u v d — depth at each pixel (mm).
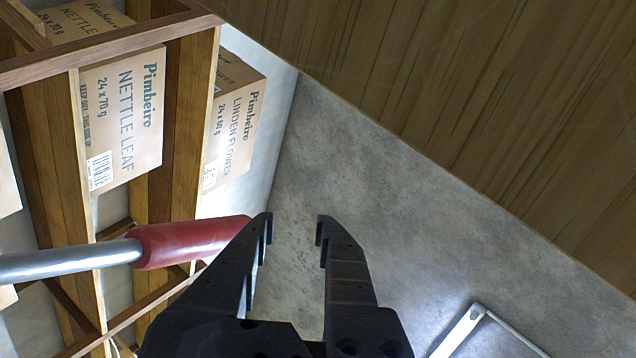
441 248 2351
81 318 1720
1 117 1358
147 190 1866
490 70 118
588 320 1992
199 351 113
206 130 1464
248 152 1826
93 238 1348
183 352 116
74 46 973
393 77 137
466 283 2339
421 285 2537
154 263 294
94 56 1005
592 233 118
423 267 2476
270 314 3659
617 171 108
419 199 2315
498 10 111
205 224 342
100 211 1933
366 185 2495
